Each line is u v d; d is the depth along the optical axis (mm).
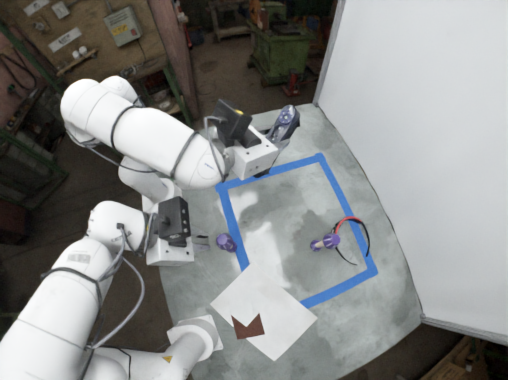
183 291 528
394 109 421
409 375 801
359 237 576
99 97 175
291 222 611
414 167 422
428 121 322
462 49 161
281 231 600
